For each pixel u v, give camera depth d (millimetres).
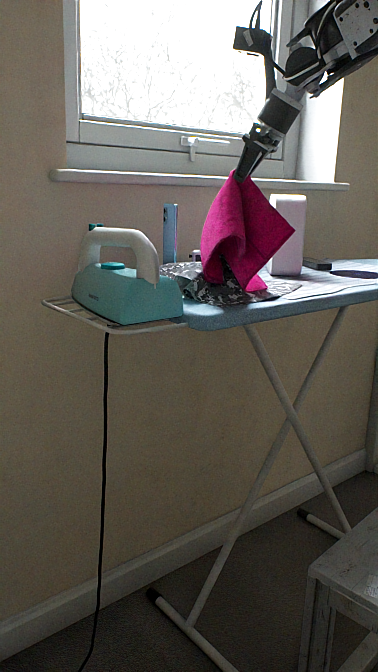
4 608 1248
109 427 1327
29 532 1246
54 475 1256
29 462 1206
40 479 1234
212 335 1483
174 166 1462
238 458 1672
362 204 1794
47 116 1062
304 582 1542
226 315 885
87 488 1325
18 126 1031
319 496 1977
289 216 1205
